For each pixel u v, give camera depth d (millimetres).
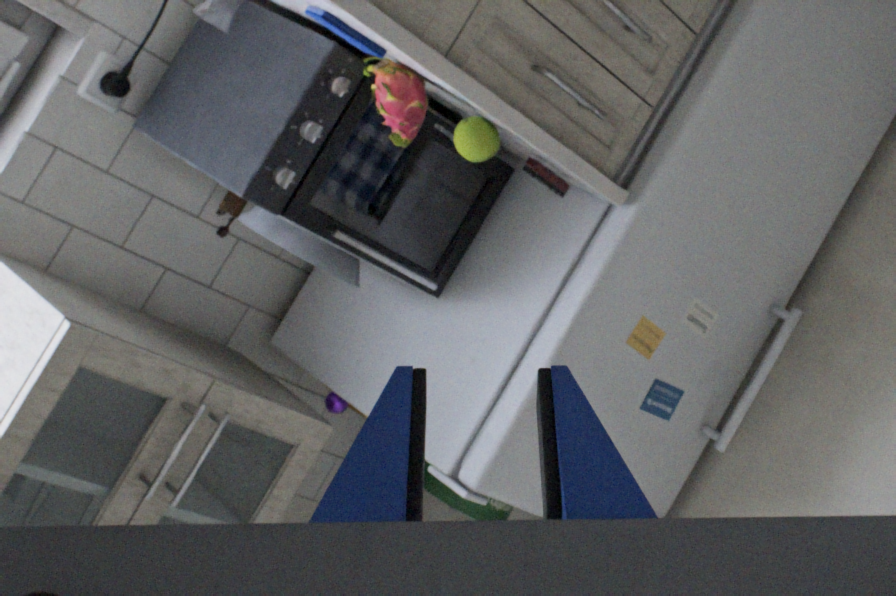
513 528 157
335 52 2232
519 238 2561
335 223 2345
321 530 155
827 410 2781
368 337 2662
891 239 2846
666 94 2509
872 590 152
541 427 215
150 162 2527
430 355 2568
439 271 2542
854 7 2670
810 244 2840
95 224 2496
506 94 2237
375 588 148
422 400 219
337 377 2666
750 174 2629
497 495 2458
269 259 2774
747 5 2488
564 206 2535
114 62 2404
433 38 2101
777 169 2680
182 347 2486
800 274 2852
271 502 2552
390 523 157
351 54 2255
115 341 2223
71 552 150
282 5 2338
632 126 2459
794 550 157
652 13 2397
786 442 2801
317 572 150
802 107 2667
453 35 2125
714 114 2500
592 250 2467
